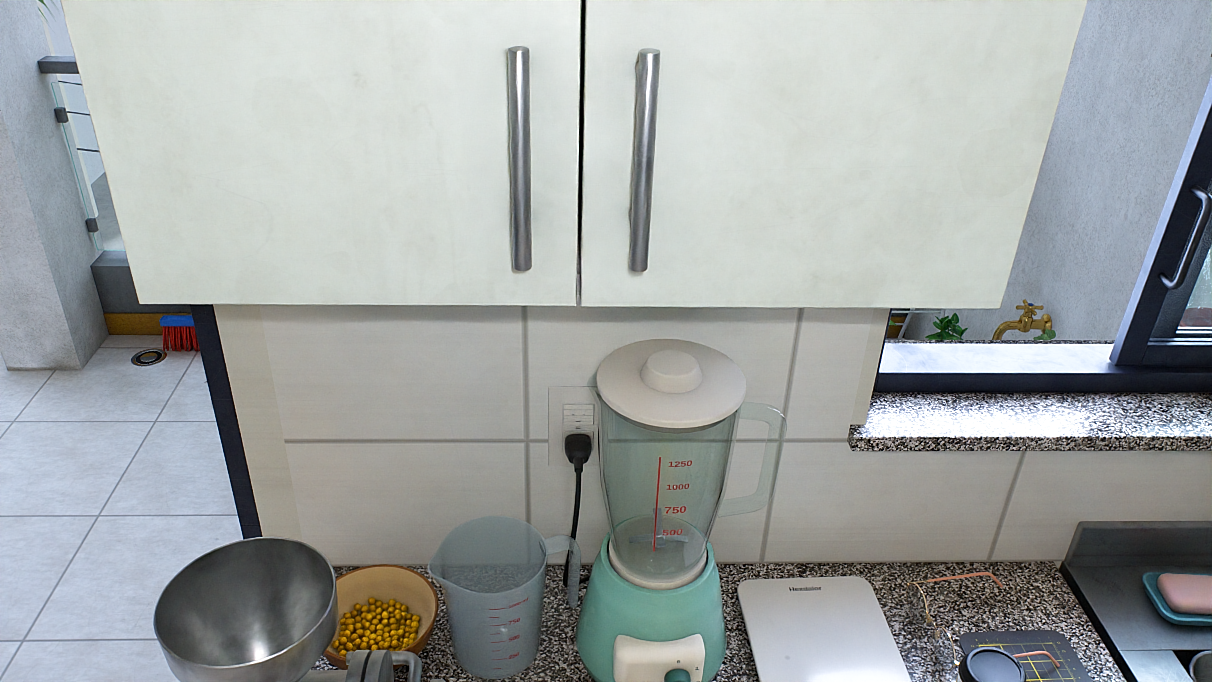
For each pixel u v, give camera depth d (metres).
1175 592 1.169
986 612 1.173
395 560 1.208
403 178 0.605
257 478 1.137
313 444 1.107
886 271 0.653
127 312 3.311
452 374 1.063
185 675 0.725
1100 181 2.223
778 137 0.600
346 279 0.641
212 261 0.631
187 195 0.606
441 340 1.040
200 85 0.570
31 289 2.996
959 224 0.636
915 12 0.562
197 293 0.643
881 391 1.183
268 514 1.167
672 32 0.563
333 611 0.772
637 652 0.993
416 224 0.622
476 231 0.626
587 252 0.637
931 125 0.599
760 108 0.590
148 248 0.624
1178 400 1.188
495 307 1.020
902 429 1.121
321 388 1.067
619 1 0.553
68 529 2.524
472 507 1.167
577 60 0.570
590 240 0.633
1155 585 1.211
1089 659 1.115
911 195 0.624
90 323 3.217
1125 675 1.115
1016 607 1.181
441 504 1.162
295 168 0.599
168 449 2.819
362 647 1.074
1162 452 1.160
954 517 1.204
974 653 0.984
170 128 0.583
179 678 0.736
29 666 2.149
